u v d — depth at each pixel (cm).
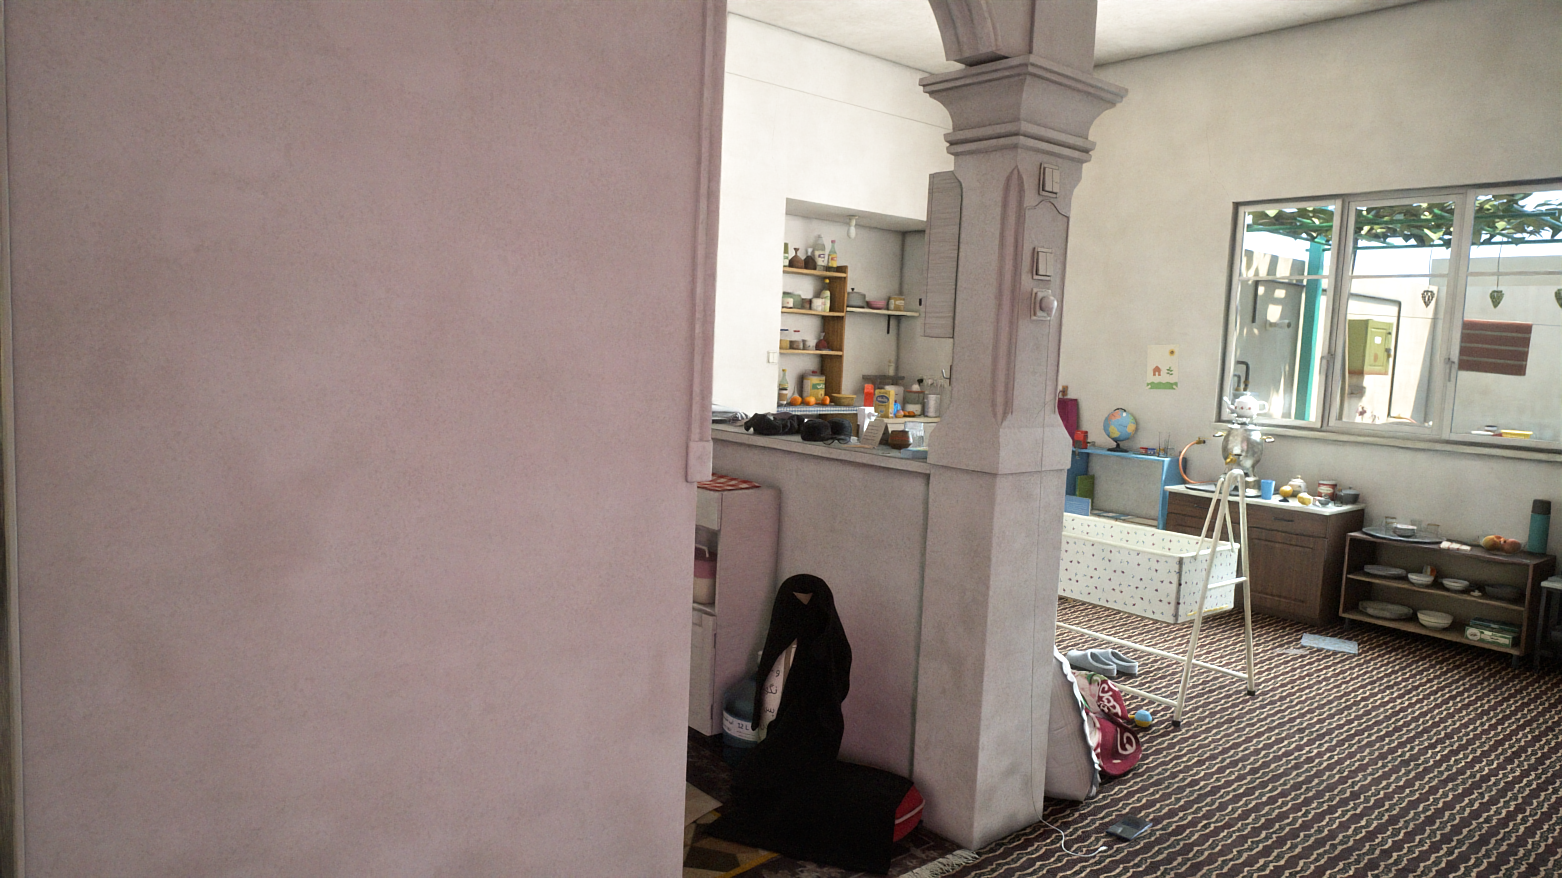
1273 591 545.5
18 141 130.4
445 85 164.7
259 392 151.5
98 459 139.3
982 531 271.7
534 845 189.2
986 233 268.2
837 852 268.7
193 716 150.1
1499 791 332.8
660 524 200.3
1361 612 531.6
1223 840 290.2
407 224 163.0
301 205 152.6
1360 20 550.7
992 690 275.8
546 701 187.9
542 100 175.7
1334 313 571.2
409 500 167.6
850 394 781.3
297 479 156.1
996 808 282.4
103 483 140.0
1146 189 648.3
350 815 166.5
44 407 134.9
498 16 169.2
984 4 244.7
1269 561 546.7
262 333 150.9
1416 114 531.5
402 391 165.1
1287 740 369.5
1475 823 308.4
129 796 145.7
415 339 165.6
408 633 169.8
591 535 190.5
